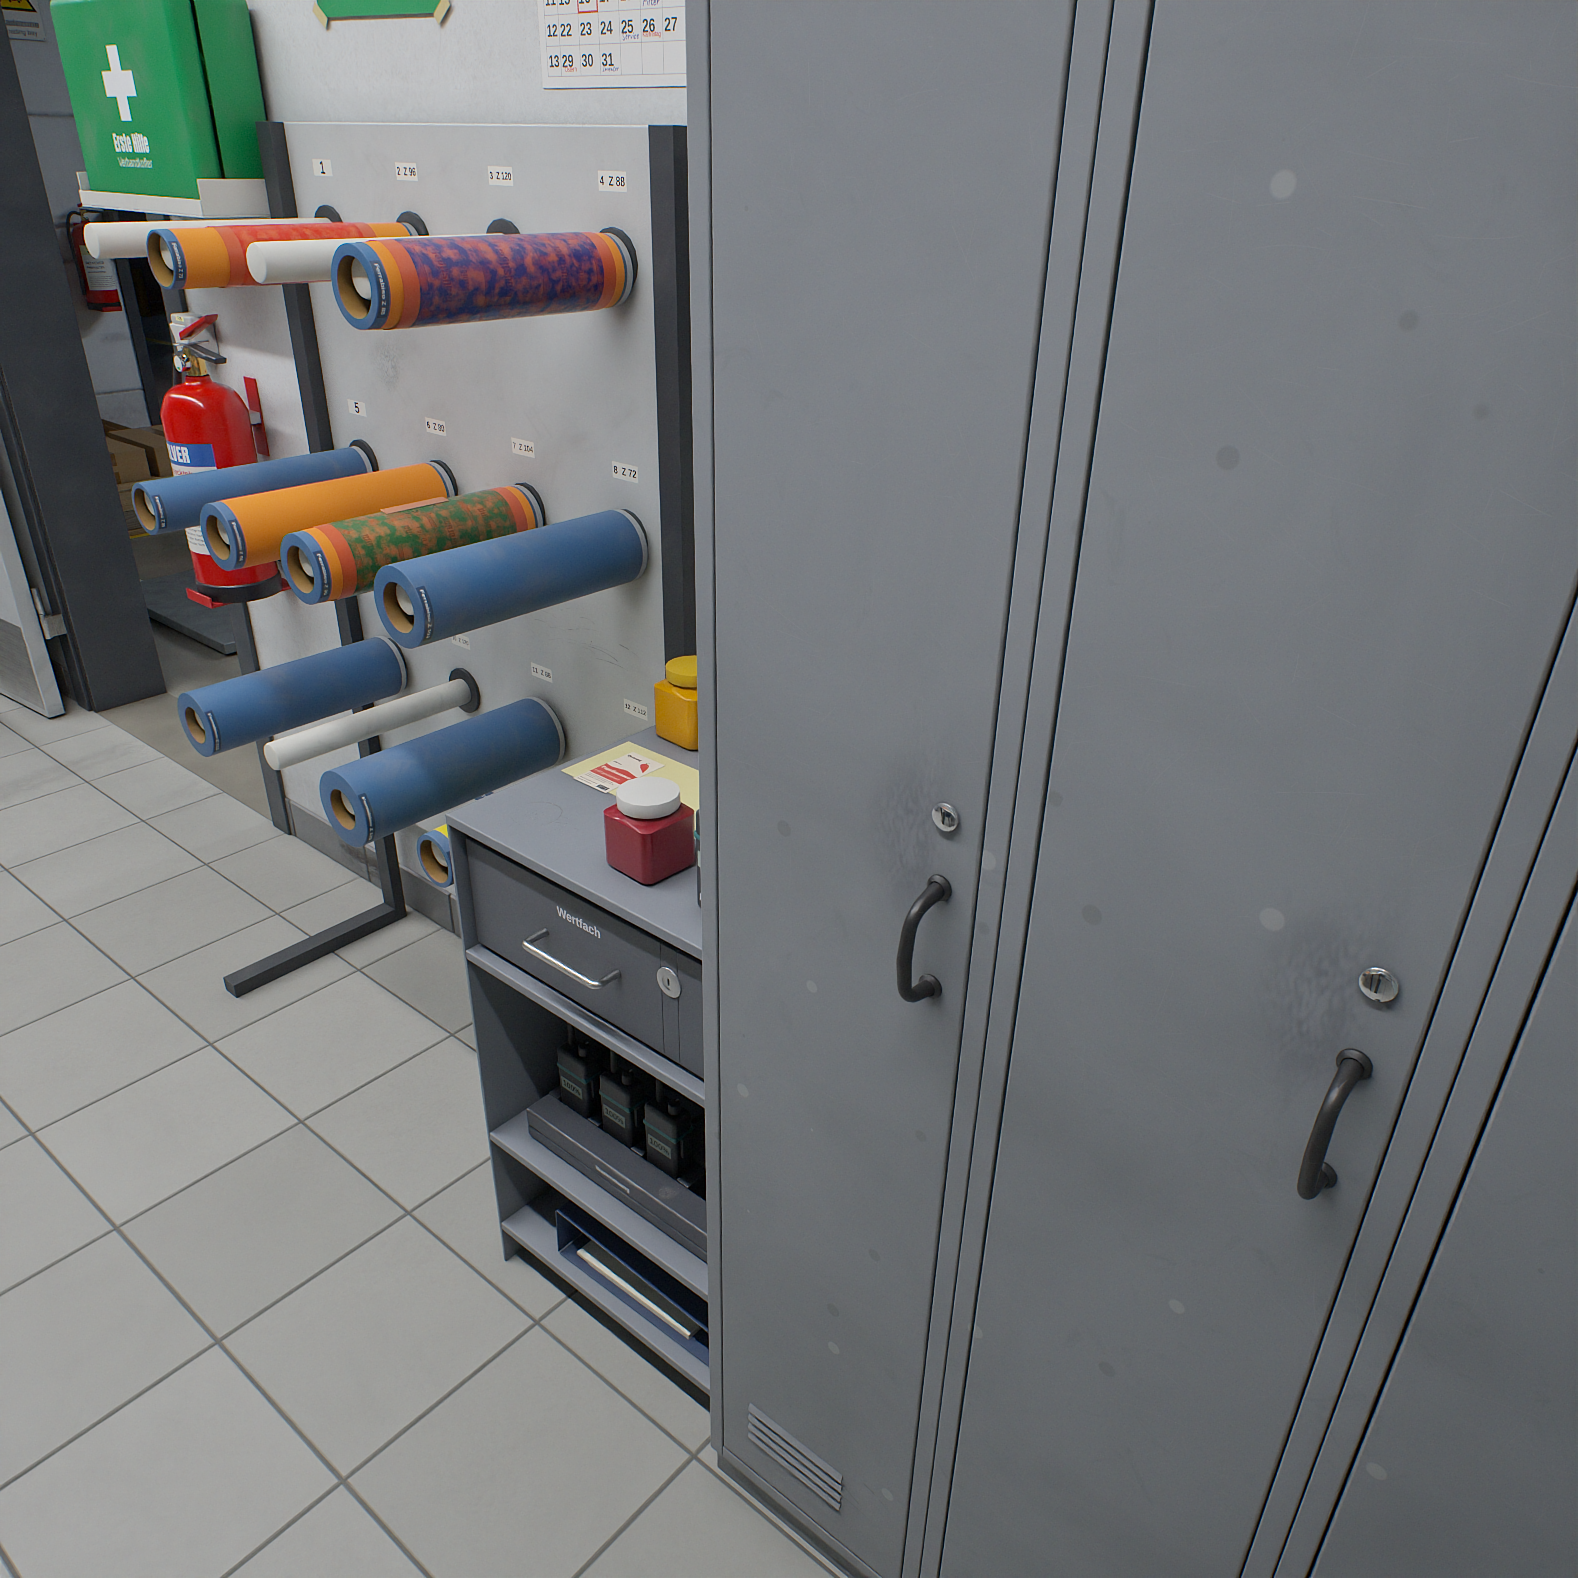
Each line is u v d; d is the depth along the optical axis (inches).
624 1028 53.26
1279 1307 32.79
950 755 33.30
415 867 98.39
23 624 126.65
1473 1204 28.09
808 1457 51.71
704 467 35.37
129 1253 69.17
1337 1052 28.95
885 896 36.87
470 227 65.58
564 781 58.57
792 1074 43.04
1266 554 25.84
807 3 28.09
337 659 82.27
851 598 33.57
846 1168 42.97
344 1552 54.78
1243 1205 32.35
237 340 87.15
